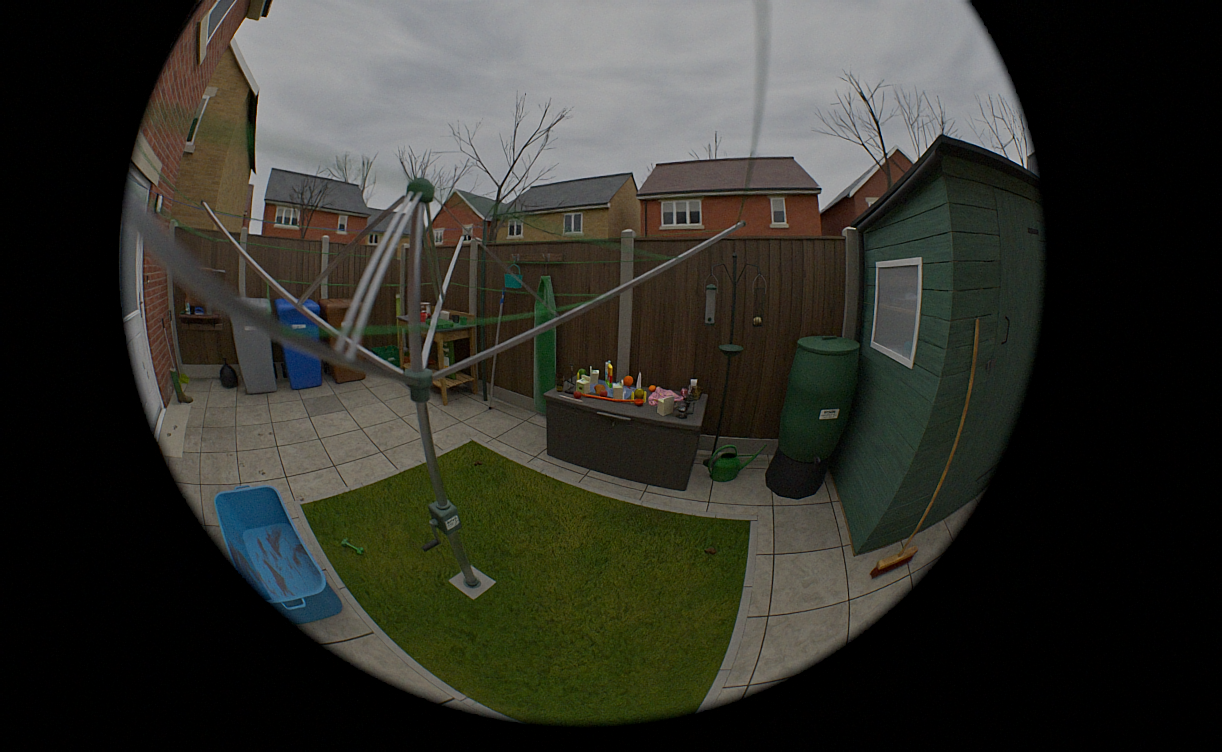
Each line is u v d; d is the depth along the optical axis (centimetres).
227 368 121.0
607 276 251.4
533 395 281.9
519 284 282.2
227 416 80.1
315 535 50.5
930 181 55.4
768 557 70.4
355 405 215.7
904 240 83.9
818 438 110.8
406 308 408.2
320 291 286.6
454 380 293.0
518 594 66.2
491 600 59.1
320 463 112.5
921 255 68.2
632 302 238.8
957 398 31.0
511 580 74.0
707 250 212.6
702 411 167.5
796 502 105.5
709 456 187.1
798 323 174.9
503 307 306.0
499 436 222.8
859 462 85.9
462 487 145.2
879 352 102.4
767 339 185.2
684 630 39.3
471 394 306.9
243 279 175.2
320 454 121.8
